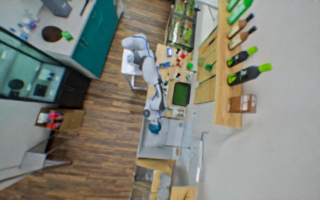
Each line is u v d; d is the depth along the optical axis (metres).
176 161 1.260
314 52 0.285
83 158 1.649
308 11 0.308
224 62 0.539
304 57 0.308
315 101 0.270
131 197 0.985
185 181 0.935
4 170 0.972
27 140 1.187
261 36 0.475
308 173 0.254
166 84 1.146
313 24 0.293
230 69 0.541
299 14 0.332
